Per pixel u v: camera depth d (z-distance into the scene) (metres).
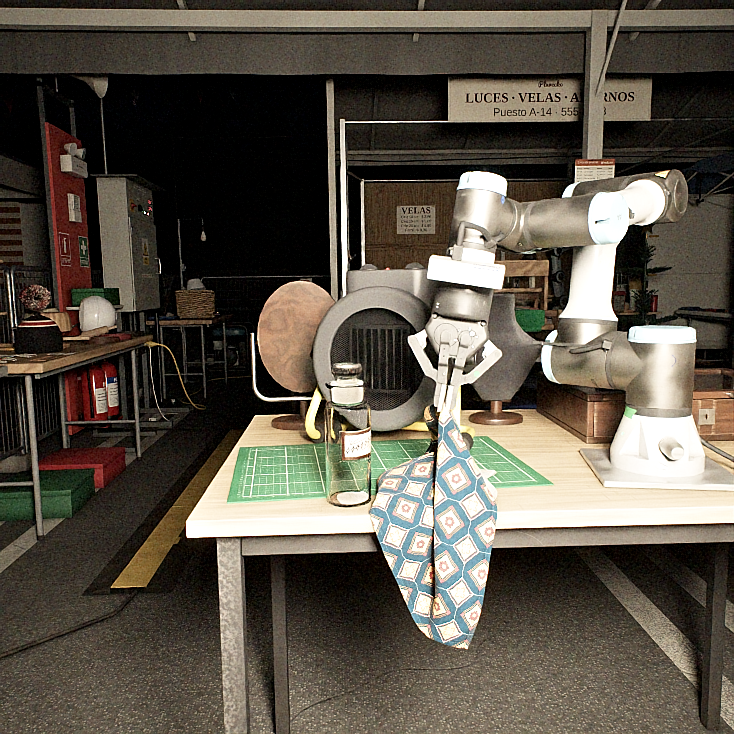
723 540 0.875
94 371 4.192
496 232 0.843
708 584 1.513
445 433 0.850
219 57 3.599
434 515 0.810
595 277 1.019
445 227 7.183
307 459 1.071
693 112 7.826
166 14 3.322
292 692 1.693
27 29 3.363
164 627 2.025
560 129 8.118
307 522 0.812
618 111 4.547
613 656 1.837
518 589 2.239
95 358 3.183
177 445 4.335
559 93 4.515
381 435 1.243
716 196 6.956
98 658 1.864
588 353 1.003
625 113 4.550
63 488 3.010
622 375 0.969
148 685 1.734
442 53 3.650
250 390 6.570
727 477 0.921
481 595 0.807
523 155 8.565
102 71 3.582
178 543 2.666
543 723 1.564
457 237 0.781
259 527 0.810
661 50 3.702
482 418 1.326
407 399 1.103
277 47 3.614
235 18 3.337
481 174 0.827
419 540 0.818
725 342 7.160
